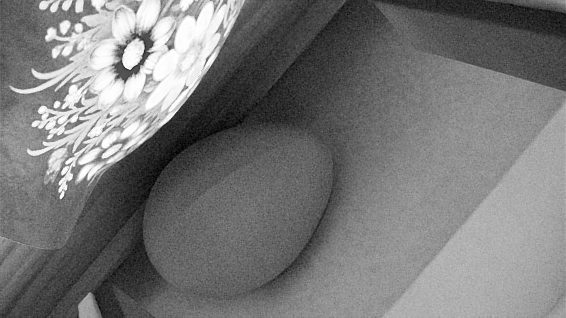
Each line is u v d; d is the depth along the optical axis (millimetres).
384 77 386
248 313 364
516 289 280
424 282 304
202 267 329
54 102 223
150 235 337
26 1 211
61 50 217
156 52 231
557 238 280
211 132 369
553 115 306
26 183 231
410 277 325
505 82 344
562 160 294
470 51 76
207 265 328
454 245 304
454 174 337
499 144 331
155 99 241
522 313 275
